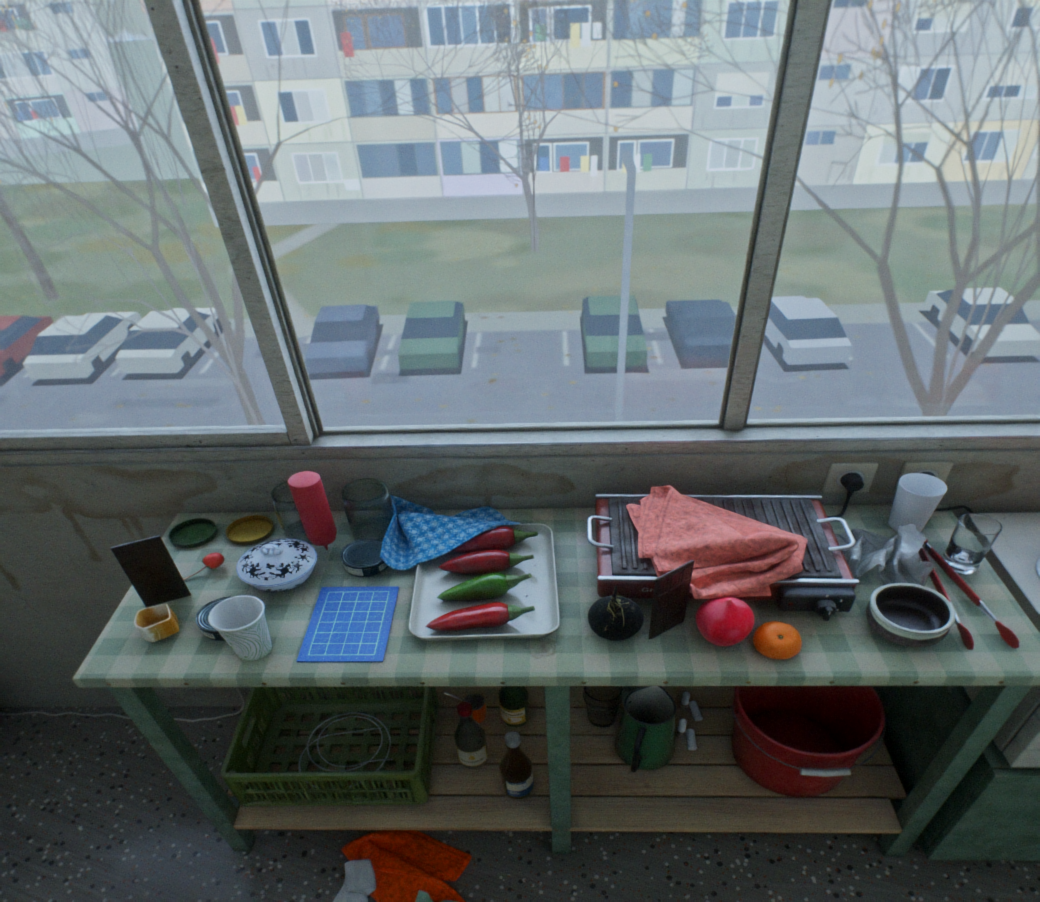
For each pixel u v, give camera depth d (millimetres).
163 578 1322
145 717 1361
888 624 1183
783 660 1201
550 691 1274
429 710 1776
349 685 1219
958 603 1288
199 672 1223
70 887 1728
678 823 1652
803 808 1670
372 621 1296
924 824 1599
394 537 1444
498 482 1510
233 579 1401
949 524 1457
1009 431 1435
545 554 1422
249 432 1456
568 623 1281
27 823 1860
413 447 1463
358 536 1490
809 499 1415
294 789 1663
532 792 1723
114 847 1802
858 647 1217
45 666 2004
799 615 1278
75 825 1851
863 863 1710
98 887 1726
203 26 1020
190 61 1008
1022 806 1466
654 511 1362
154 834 1825
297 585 1350
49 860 1782
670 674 1186
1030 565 1367
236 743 1683
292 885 1714
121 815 1868
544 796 1727
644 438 1459
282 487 1532
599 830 1656
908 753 1726
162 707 1395
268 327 1291
